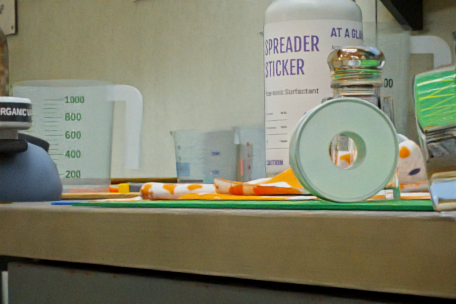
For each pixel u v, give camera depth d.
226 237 0.685
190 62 2.014
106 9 2.252
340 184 0.696
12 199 1.247
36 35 2.499
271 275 0.649
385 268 0.574
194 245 0.712
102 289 0.823
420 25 1.552
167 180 1.828
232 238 0.680
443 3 1.527
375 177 0.698
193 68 2.006
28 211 0.899
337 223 0.604
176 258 0.728
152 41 2.115
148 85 2.126
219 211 0.693
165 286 0.755
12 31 2.583
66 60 2.387
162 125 2.087
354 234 0.593
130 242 0.774
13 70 2.592
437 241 0.546
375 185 0.698
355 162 0.717
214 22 1.955
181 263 0.724
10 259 1.730
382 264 0.576
